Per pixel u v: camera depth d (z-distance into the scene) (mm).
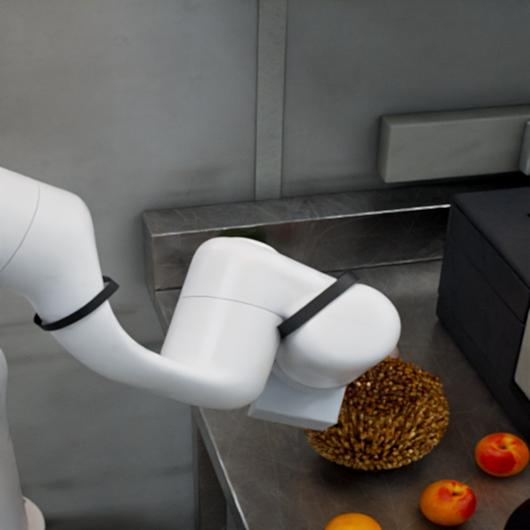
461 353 1425
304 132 1516
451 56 1491
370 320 826
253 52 1425
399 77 1494
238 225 1506
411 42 1464
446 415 1321
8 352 1639
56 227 746
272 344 828
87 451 1800
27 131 1425
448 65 1498
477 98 1541
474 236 1323
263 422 1307
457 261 1384
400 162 1532
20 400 1702
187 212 1534
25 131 1424
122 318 1646
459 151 1542
